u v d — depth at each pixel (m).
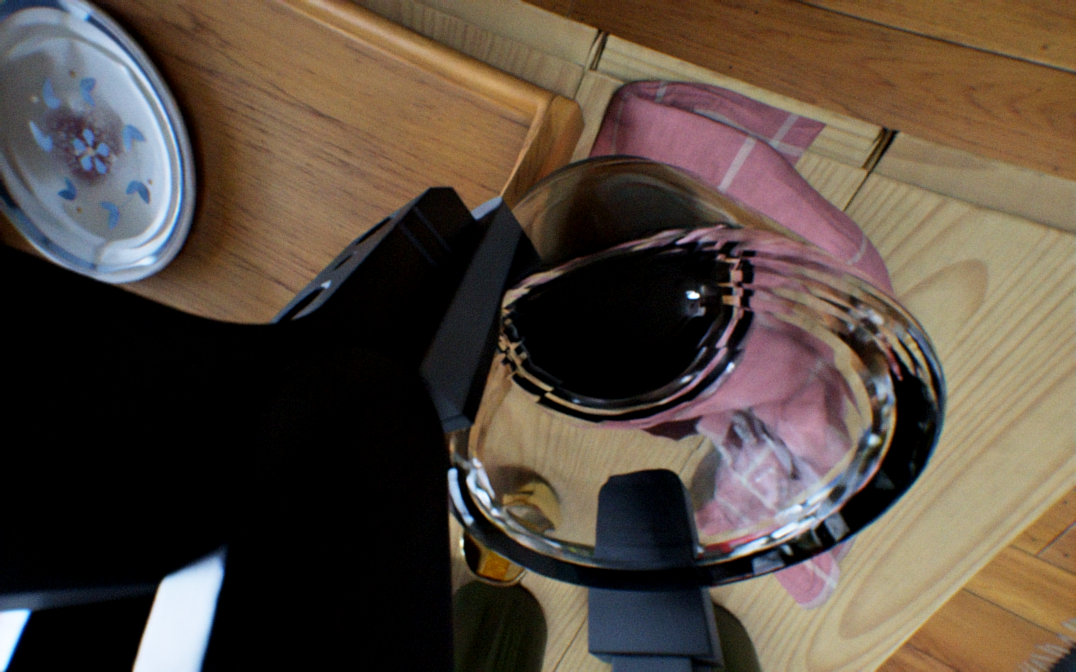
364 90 0.244
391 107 0.243
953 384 0.217
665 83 0.214
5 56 0.284
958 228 0.201
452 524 0.314
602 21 0.864
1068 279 0.198
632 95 0.203
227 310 0.307
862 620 0.257
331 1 0.210
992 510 0.227
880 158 0.227
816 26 0.788
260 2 0.247
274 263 0.287
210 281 0.304
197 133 0.277
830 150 0.232
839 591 0.256
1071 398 0.208
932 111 0.780
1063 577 0.912
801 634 0.268
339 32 0.240
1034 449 0.216
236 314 0.306
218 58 0.261
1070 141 0.753
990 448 0.220
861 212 0.208
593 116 0.226
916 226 0.205
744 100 0.208
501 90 0.202
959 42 0.754
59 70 0.281
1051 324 0.203
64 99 0.286
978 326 0.209
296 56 0.249
